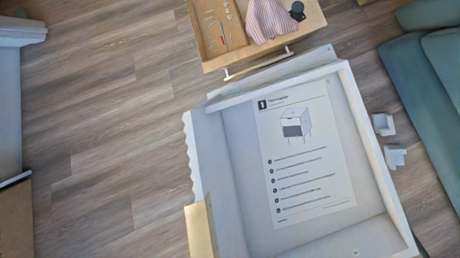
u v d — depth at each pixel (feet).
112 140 3.331
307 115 1.734
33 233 3.004
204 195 1.172
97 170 3.217
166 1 3.980
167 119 3.413
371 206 1.564
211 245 1.096
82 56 3.699
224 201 1.367
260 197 1.579
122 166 3.231
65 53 3.714
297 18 2.189
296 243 1.503
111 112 3.444
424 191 3.129
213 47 2.127
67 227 3.022
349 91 1.592
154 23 3.861
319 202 1.568
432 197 3.108
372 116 3.369
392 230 1.395
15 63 3.607
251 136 1.693
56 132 3.365
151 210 3.075
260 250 1.492
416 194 3.119
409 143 3.306
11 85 3.455
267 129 1.705
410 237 1.273
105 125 3.391
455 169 2.705
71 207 3.088
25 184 3.111
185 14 3.908
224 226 1.280
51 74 3.615
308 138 1.687
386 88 3.534
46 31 3.798
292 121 1.722
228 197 1.435
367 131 1.434
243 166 1.635
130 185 3.162
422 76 3.004
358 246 1.362
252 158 1.650
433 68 3.003
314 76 1.534
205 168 1.262
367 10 3.918
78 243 2.971
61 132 3.365
